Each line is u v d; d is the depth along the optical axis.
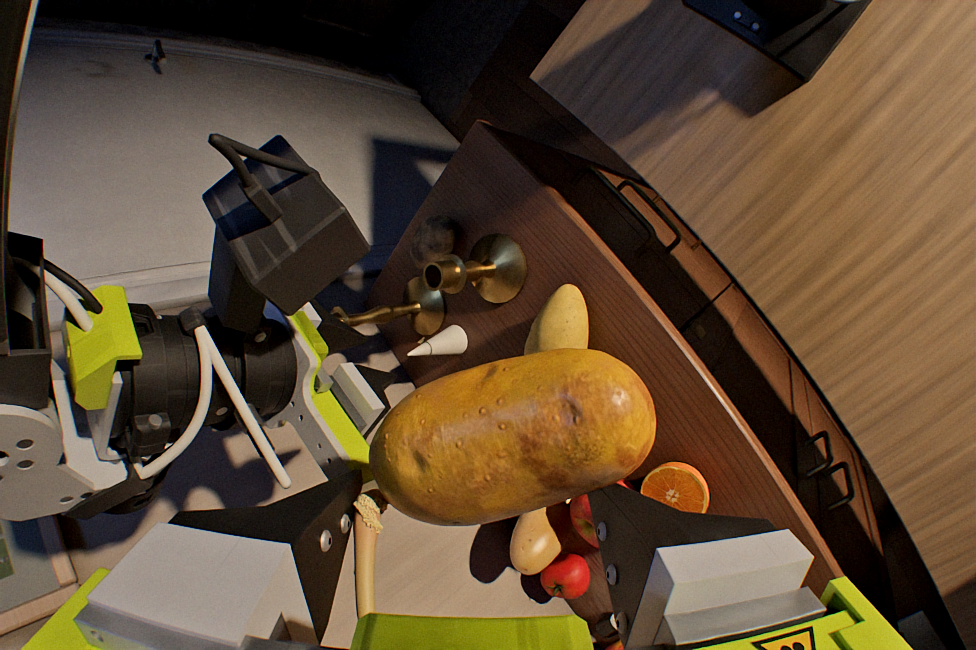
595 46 0.370
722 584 0.073
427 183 1.093
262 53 1.029
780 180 0.300
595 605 0.512
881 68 0.220
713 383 0.379
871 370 0.280
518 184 0.459
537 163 0.501
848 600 0.067
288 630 0.076
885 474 0.279
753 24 0.260
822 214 0.284
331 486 0.124
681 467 0.377
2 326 0.073
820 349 0.307
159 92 0.701
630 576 0.095
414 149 1.190
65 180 0.461
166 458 0.160
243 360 0.187
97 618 0.053
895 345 0.263
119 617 0.055
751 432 0.369
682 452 0.403
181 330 0.167
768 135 0.297
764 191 0.311
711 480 0.387
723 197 0.336
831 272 0.290
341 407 0.239
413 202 0.988
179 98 0.728
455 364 0.579
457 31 1.350
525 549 0.432
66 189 0.456
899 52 0.206
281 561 0.077
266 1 2.140
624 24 0.346
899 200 0.240
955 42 0.174
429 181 1.107
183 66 0.806
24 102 0.469
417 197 1.014
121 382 0.133
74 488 0.131
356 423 0.235
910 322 0.252
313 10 1.147
